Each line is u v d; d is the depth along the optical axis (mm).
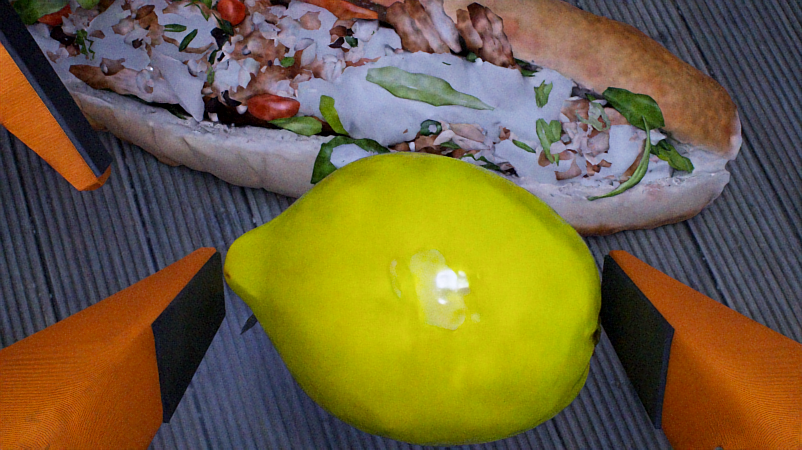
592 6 305
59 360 102
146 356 115
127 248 273
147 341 116
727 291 274
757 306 273
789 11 307
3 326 264
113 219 275
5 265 270
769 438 86
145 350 114
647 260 277
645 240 279
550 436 259
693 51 301
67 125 123
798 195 285
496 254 132
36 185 278
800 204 284
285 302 144
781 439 84
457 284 130
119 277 270
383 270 132
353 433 257
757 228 281
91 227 274
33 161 281
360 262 133
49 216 275
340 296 134
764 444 86
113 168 281
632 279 138
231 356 263
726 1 307
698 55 300
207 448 255
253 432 257
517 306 131
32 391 93
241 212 277
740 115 294
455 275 130
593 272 144
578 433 259
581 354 139
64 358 103
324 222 142
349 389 138
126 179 280
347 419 148
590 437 259
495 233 135
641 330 129
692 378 108
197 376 261
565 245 140
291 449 255
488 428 139
